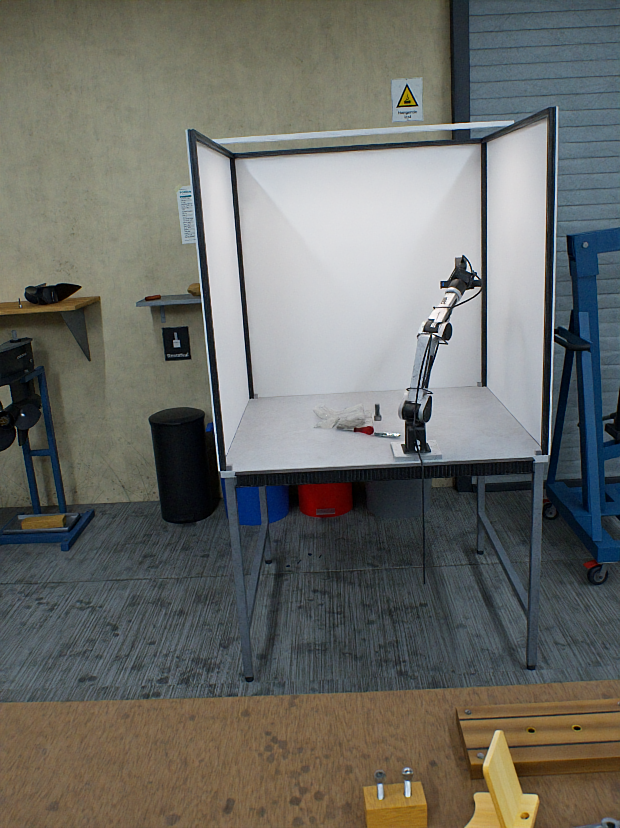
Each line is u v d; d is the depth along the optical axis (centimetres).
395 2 351.8
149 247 386.4
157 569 341.6
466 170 294.8
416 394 227.9
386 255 304.8
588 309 302.0
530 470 226.6
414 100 363.7
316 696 106.7
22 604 316.2
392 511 380.5
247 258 306.6
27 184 378.8
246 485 230.7
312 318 312.7
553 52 348.5
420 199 298.3
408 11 352.7
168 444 379.9
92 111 368.4
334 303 310.8
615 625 273.2
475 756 89.5
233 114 367.5
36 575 342.2
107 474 421.8
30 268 390.6
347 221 301.5
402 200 298.6
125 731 101.4
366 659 263.3
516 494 402.1
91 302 378.6
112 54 360.8
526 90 353.5
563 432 400.3
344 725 100.2
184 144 371.9
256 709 104.6
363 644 272.6
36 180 378.1
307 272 307.5
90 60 361.7
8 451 419.3
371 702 104.6
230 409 262.1
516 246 253.3
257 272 308.0
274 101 365.4
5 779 93.3
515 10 343.8
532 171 228.0
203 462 390.7
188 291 377.7
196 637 283.9
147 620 298.1
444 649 266.1
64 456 419.4
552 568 319.1
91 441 416.5
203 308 218.4
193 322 396.8
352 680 251.9
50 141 372.7
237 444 258.5
